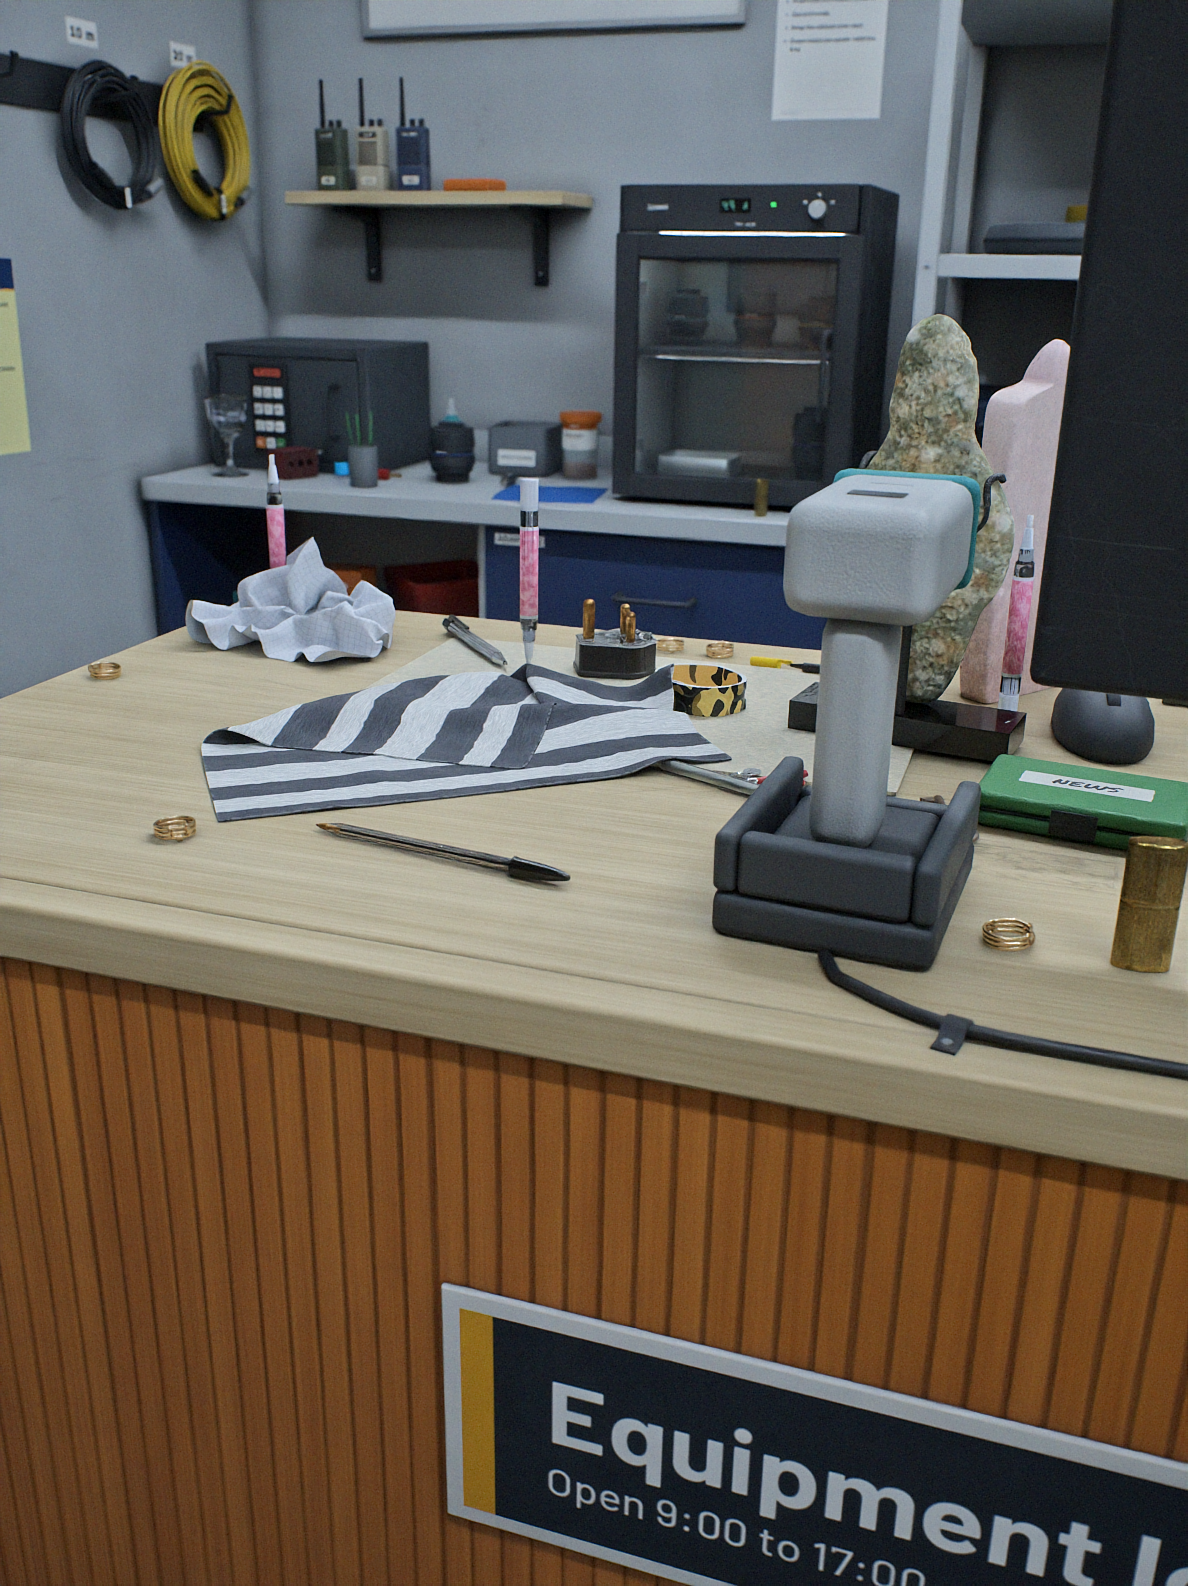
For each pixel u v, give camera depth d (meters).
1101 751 0.871
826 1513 0.629
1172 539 0.591
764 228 2.204
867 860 0.603
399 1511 0.723
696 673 0.991
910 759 0.877
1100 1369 0.566
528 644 1.037
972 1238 0.566
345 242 2.869
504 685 0.976
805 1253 0.593
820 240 2.184
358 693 0.934
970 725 0.869
